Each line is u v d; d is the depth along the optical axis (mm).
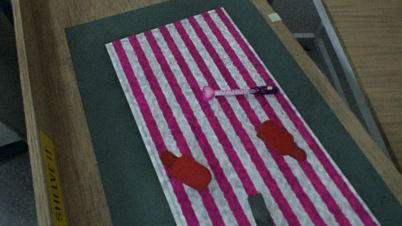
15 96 1203
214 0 724
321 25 1525
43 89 563
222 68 607
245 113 553
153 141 520
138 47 634
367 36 777
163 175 488
